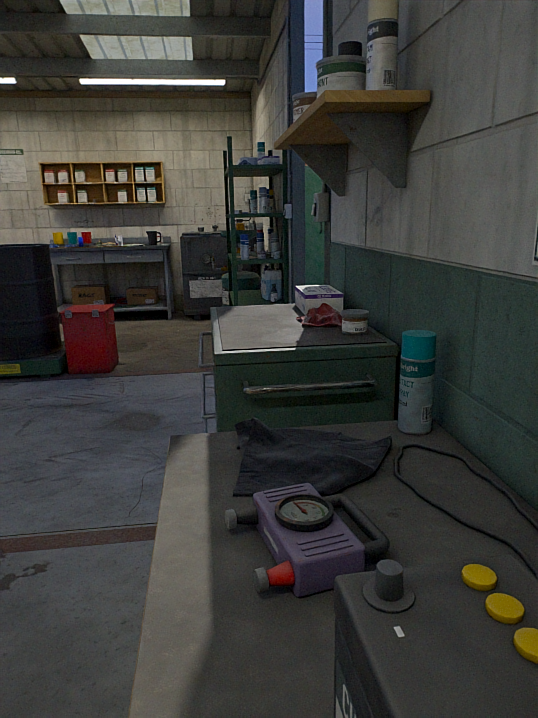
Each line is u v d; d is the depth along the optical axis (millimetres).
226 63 5548
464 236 968
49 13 4397
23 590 1831
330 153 1701
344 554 617
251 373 1258
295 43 3706
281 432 1070
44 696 1425
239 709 479
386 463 939
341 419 1317
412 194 1197
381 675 272
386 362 1292
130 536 2124
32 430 3217
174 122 6574
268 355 1248
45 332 4350
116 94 6421
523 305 799
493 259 875
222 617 588
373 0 1113
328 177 1719
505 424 866
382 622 307
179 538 734
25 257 4131
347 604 323
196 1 4273
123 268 6952
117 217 6780
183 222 6892
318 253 6935
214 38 4993
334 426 1107
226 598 617
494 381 892
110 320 4444
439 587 334
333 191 1738
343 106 1094
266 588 599
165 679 511
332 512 674
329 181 1723
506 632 298
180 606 606
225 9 4423
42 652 1568
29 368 4236
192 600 615
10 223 6649
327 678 509
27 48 5103
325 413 1307
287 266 4302
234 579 649
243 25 4589
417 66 1136
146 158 6641
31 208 6633
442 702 256
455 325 1022
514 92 795
